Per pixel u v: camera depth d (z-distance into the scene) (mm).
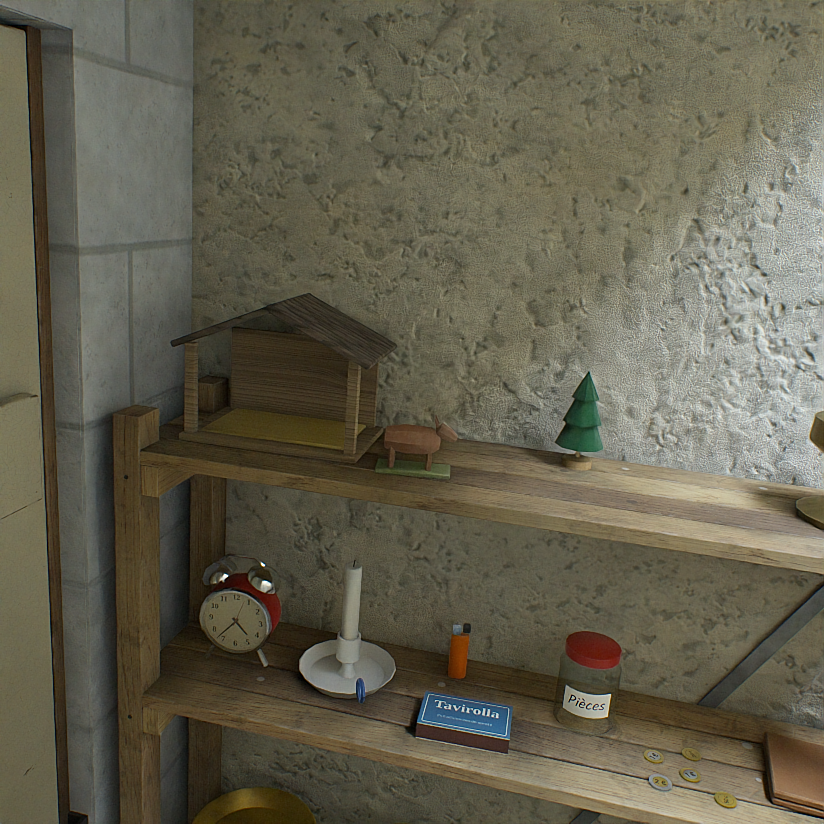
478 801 1207
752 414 986
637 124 942
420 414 1088
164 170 1018
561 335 1019
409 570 1146
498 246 1012
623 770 938
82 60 838
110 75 887
